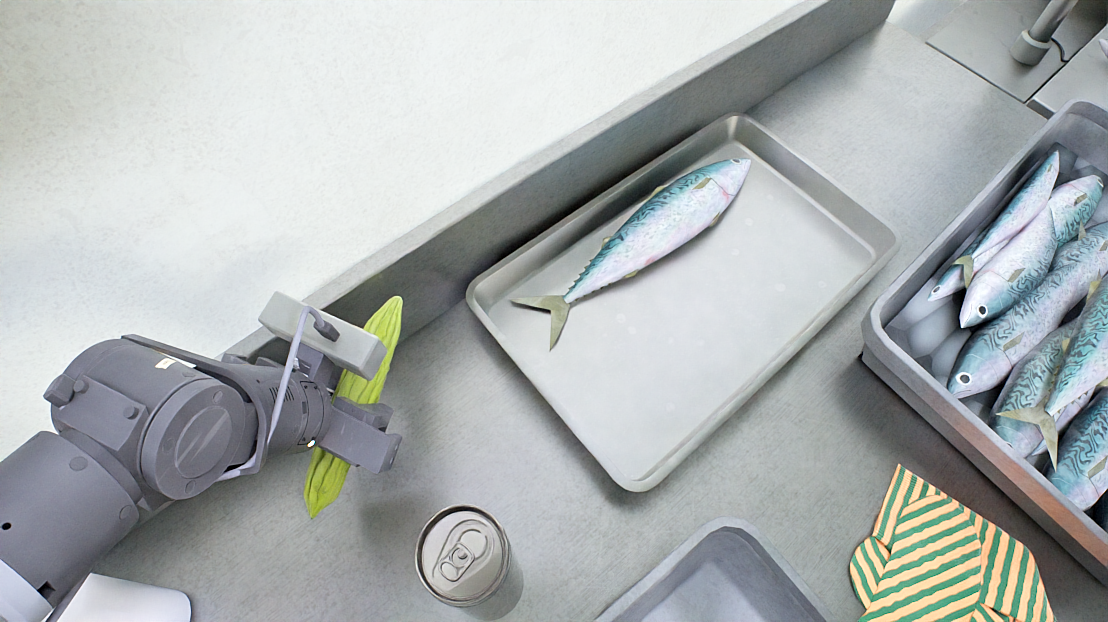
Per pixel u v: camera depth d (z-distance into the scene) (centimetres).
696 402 56.6
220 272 41.6
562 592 48.4
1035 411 49.2
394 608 47.6
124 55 28.0
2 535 19.2
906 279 55.3
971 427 48.2
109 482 22.4
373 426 40.1
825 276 64.0
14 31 24.2
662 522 51.3
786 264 64.8
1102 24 110.3
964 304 57.7
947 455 54.0
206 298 42.2
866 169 73.0
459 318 61.8
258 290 45.4
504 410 56.7
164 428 23.8
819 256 65.4
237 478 53.0
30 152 27.8
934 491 52.1
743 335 60.3
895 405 56.7
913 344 58.5
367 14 35.9
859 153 74.4
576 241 65.8
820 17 73.6
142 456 23.8
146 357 26.4
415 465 53.9
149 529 50.4
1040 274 58.4
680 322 61.1
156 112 31.0
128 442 23.2
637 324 60.9
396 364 59.1
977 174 72.9
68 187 30.3
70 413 23.6
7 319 32.5
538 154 57.1
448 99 45.6
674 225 62.8
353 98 39.6
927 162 73.8
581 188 63.6
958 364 56.5
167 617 43.4
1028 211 63.2
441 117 46.4
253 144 36.7
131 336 28.6
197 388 25.4
